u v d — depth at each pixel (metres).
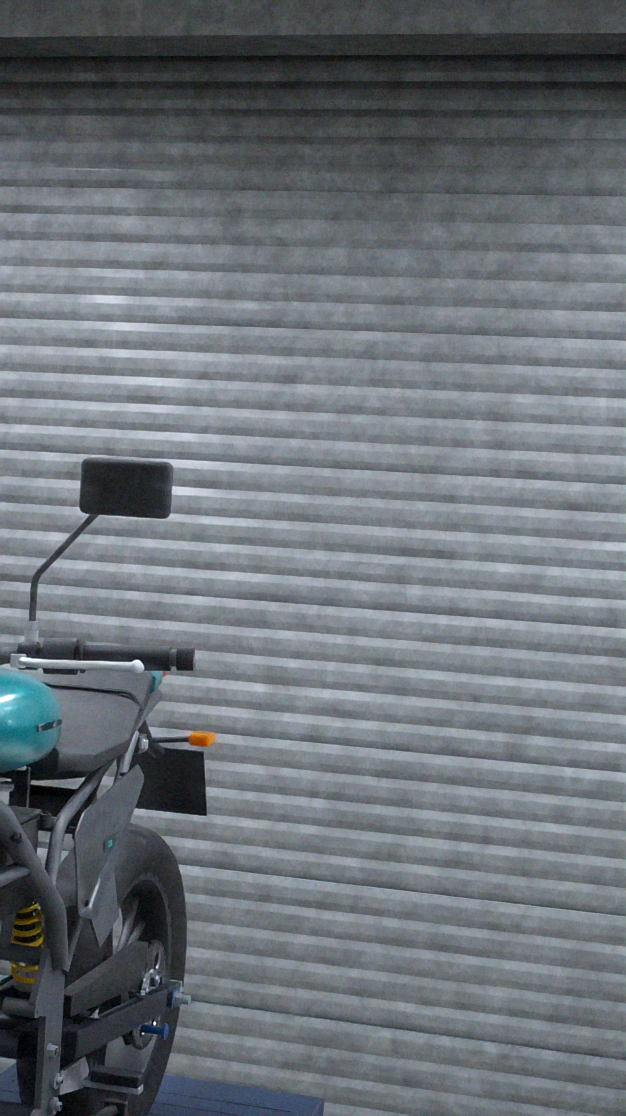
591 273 4.392
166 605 4.669
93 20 4.419
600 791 4.385
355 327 4.551
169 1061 4.672
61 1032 2.653
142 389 4.689
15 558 4.789
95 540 4.727
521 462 4.439
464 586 4.480
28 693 2.343
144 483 2.140
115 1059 3.270
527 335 4.441
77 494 4.734
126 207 4.696
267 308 4.606
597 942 4.393
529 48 4.285
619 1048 4.381
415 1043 4.502
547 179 4.422
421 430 4.502
